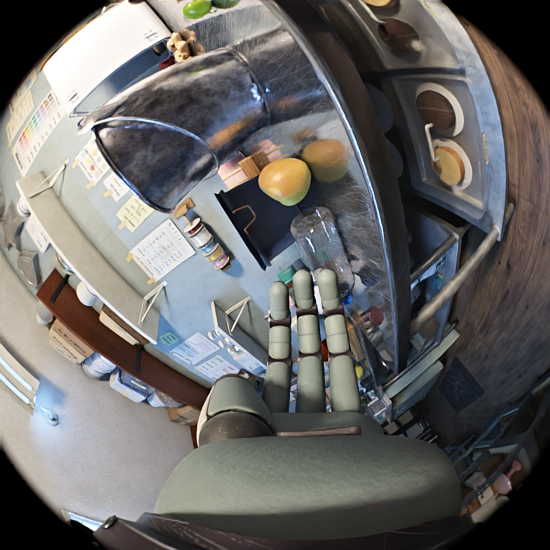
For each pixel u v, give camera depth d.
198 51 0.241
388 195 0.190
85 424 0.689
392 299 0.290
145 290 1.056
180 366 1.434
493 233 0.463
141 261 0.969
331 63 0.106
